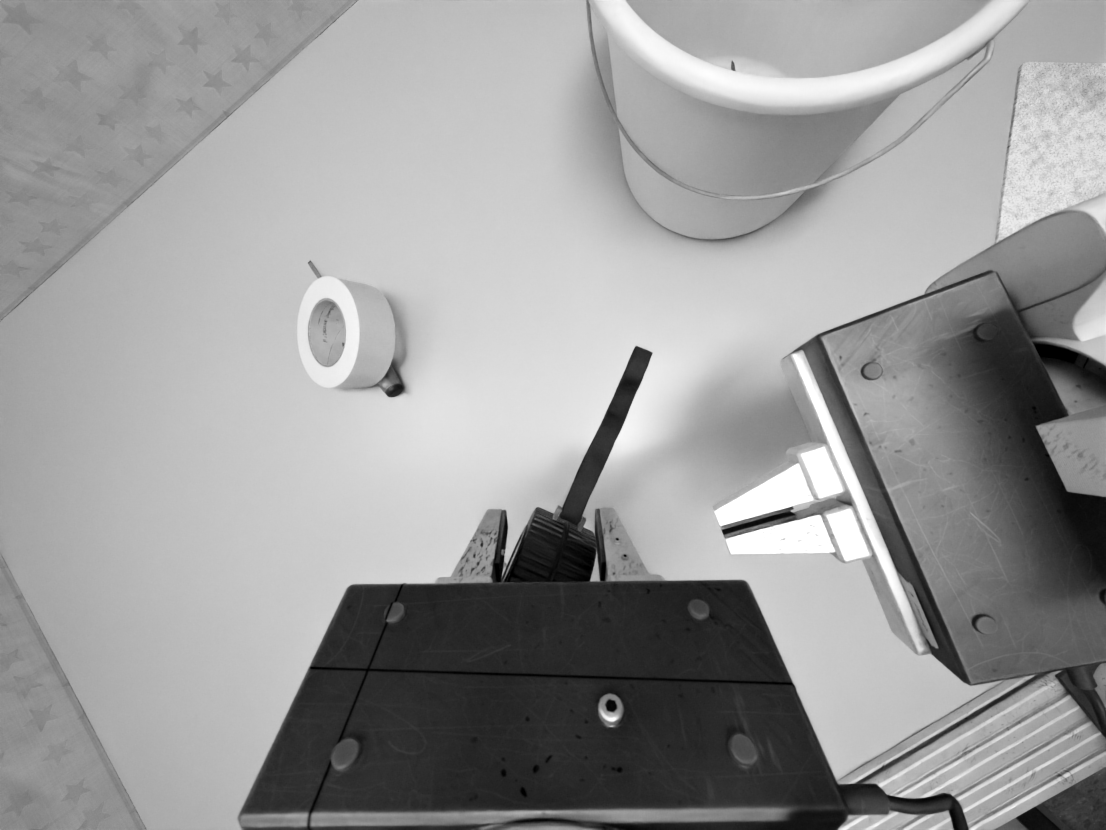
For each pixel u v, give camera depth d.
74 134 0.539
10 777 0.535
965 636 0.142
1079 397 0.139
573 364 0.542
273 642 0.586
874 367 0.150
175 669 0.605
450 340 0.565
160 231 0.632
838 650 0.489
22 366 0.659
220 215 0.619
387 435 0.573
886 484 0.149
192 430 0.614
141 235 0.637
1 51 0.451
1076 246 0.132
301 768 0.095
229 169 0.620
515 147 0.562
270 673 0.585
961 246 0.486
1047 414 0.138
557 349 0.545
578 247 0.546
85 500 0.635
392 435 0.572
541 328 0.549
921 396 0.147
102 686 0.621
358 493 0.576
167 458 0.618
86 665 0.625
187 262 0.624
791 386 0.190
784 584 0.499
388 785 0.093
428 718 0.104
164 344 0.625
